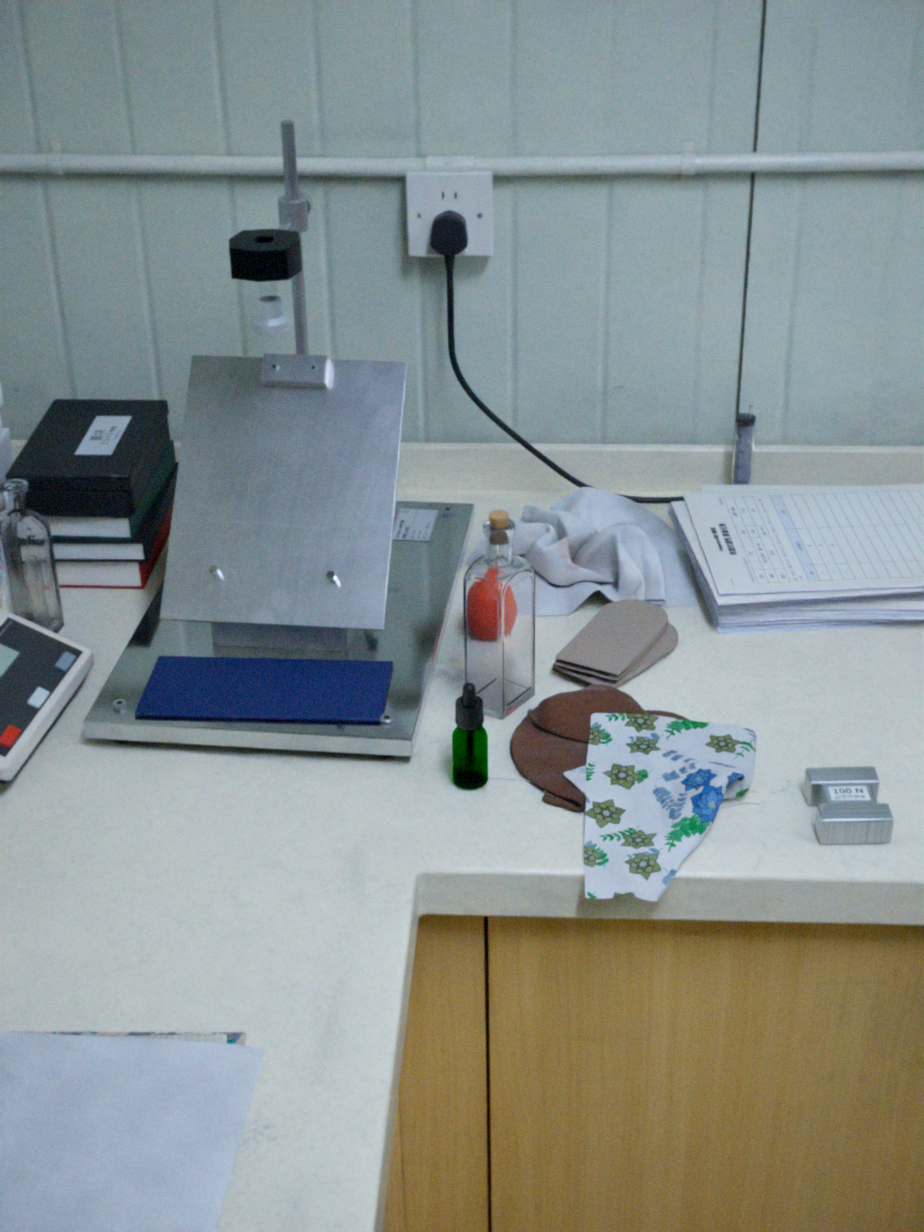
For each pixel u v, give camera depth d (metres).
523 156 1.732
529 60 1.694
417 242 1.756
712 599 1.634
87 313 1.849
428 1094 1.494
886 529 1.710
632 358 1.842
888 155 1.705
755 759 1.457
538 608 1.680
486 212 1.737
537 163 1.725
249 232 1.453
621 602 1.640
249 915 1.294
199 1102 1.126
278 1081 1.147
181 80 1.721
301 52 1.702
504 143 1.736
